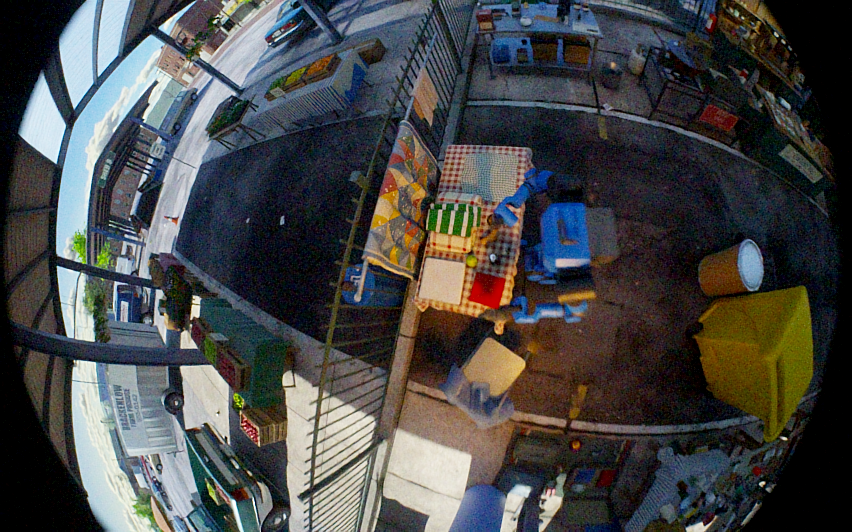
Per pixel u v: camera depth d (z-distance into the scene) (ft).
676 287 5.141
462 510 4.830
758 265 2.465
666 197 5.699
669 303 5.160
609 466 4.470
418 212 5.945
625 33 6.921
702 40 3.678
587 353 5.931
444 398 7.134
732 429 2.424
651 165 6.049
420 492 6.488
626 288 5.859
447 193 5.612
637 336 5.418
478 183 5.643
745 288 2.705
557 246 2.857
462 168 5.880
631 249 5.996
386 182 4.539
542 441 5.536
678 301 5.027
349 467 5.243
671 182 5.663
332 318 4.468
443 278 5.433
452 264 5.406
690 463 2.183
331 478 4.522
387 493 6.846
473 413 4.434
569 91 7.637
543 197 7.355
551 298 6.199
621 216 6.284
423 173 5.842
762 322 1.704
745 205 3.974
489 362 5.587
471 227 5.094
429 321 7.870
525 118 8.100
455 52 7.972
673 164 5.677
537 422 5.955
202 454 6.562
